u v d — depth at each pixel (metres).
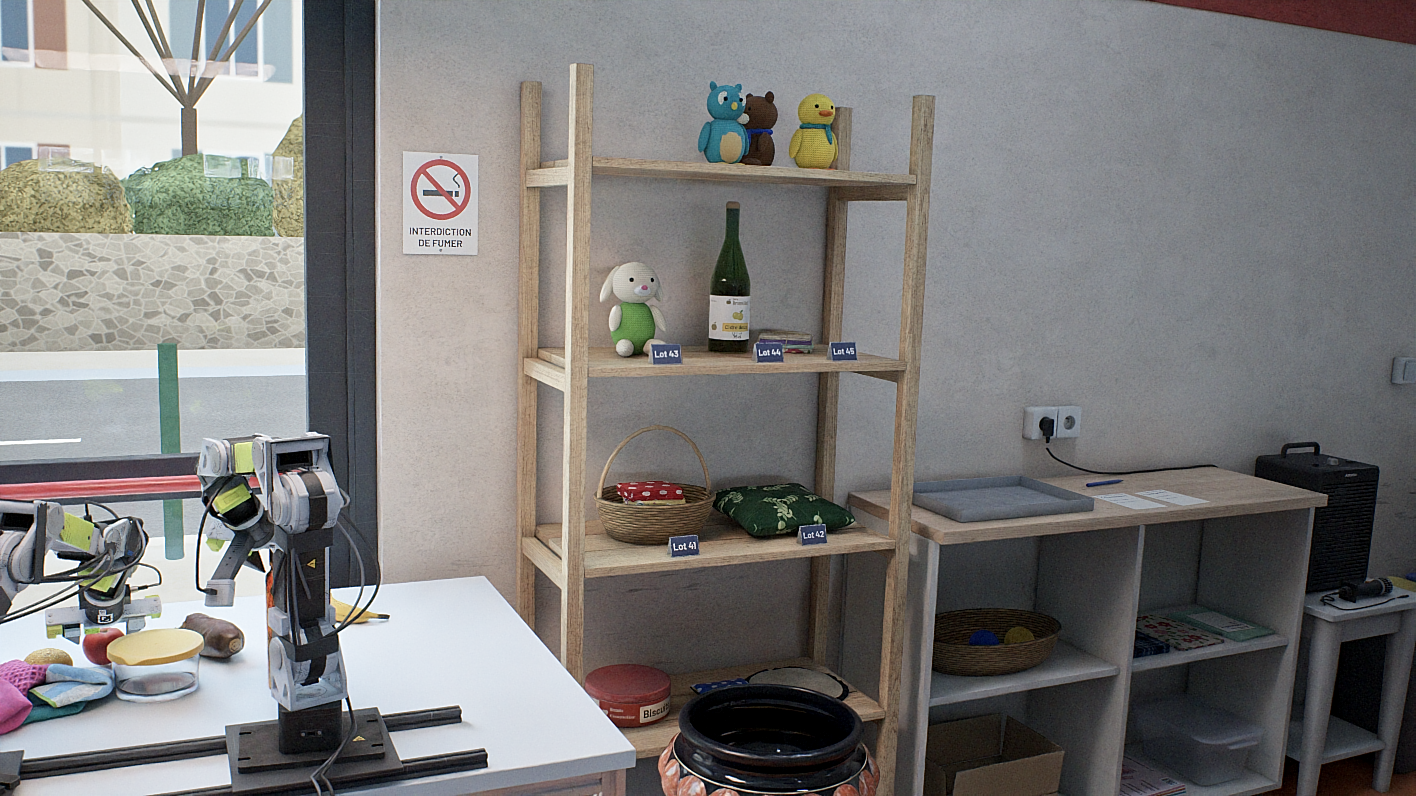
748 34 2.601
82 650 1.925
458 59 2.354
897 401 2.502
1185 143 3.167
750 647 2.836
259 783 1.446
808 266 2.748
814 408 2.811
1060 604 3.069
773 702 2.311
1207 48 3.151
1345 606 3.145
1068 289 3.074
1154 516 2.774
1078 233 3.060
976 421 3.013
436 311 2.411
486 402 2.482
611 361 2.290
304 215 2.361
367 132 2.351
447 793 1.540
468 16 2.349
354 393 2.417
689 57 2.553
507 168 2.427
